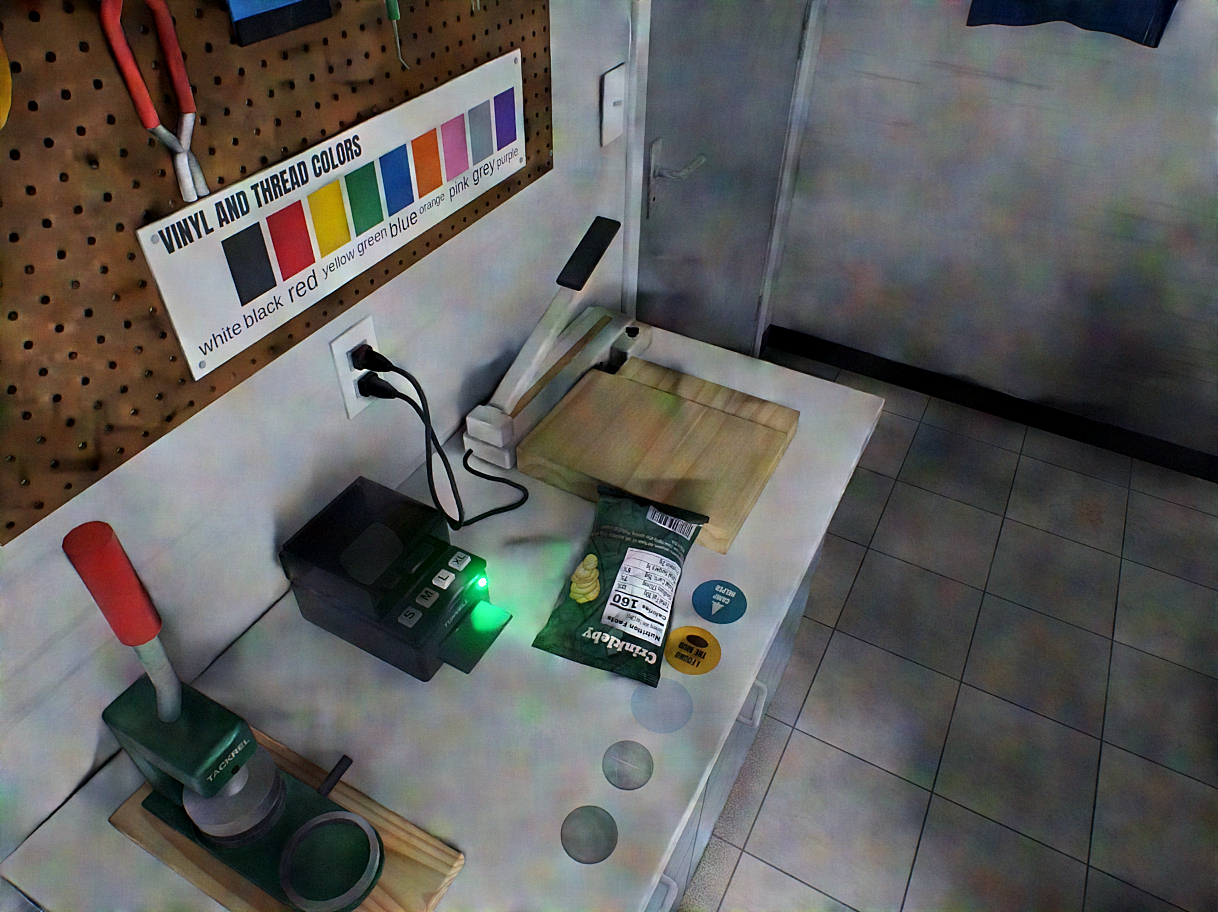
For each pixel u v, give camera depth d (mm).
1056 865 1646
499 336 1288
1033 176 2230
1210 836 1695
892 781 1768
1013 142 2205
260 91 730
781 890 1601
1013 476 2479
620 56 1328
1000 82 2138
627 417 1222
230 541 920
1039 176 2223
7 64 520
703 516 1060
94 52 597
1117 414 2501
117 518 778
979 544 2275
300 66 759
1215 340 2252
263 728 896
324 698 925
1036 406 2603
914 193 2406
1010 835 1688
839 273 2665
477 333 1228
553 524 1126
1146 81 1992
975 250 2417
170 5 634
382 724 903
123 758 868
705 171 1845
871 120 2344
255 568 971
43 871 784
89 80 600
